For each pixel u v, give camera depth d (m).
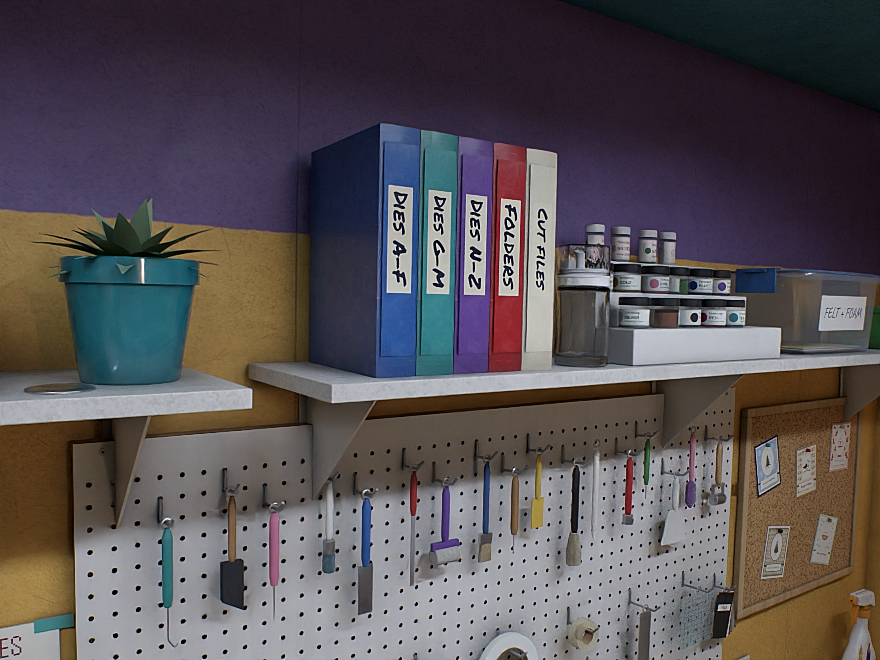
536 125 1.165
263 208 0.920
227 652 0.895
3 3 0.747
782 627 1.664
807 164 1.619
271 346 0.935
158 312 0.676
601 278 0.951
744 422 1.511
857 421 1.782
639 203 1.311
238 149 0.898
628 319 1.006
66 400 0.585
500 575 1.138
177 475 0.851
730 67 1.443
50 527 0.800
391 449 1.014
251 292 0.917
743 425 1.513
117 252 0.678
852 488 1.787
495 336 0.866
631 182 1.296
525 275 0.891
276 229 0.931
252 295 0.918
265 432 0.909
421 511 1.047
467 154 0.830
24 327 0.776
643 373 0.977
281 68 0.923
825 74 1.510
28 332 0.778
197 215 0.874
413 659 1.053
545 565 1.191
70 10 0.783
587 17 1.216
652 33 1.309
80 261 0.651
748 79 1.479
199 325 0.882
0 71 0.750
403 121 1.027
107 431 0.823
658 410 1.330
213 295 0.890
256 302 0.921
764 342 1.162
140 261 0.656
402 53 1.021
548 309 0.912
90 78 0.799
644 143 1.310
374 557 1.007
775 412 1.562
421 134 0.798
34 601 0.794
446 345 0.827
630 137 1.289
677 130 1.360
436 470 1.058
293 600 0.942
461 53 1.077
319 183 0.914
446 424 1.064
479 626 1.119
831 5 1.157
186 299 0.705
